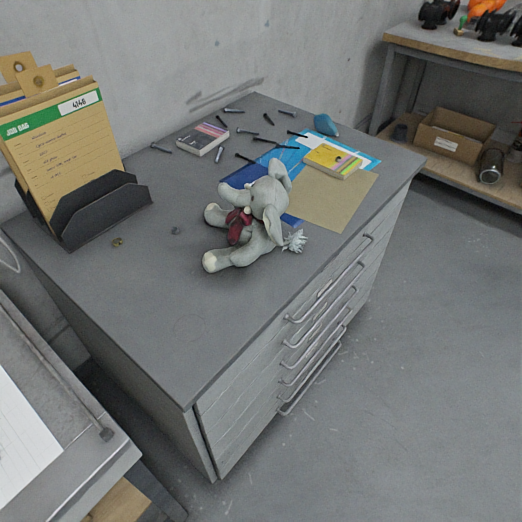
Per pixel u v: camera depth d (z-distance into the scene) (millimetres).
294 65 1669
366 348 1692
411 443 1424
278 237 760
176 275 869
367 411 1506
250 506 1288
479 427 1462
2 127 733
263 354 929
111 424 608
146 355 734
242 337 759
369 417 1490
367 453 1401
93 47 972
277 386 1206
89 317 798
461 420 1480
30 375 663
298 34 1584
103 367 1442
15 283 1132
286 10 1456
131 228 975
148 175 1131
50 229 945
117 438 594
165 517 1097
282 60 1588
